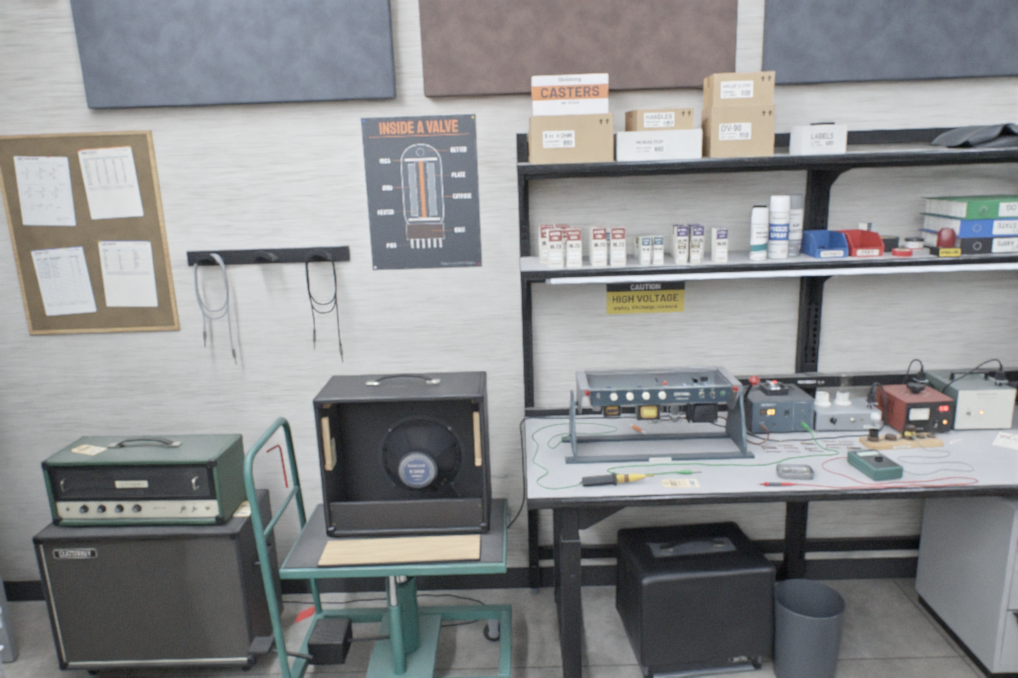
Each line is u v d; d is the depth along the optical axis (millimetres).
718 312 2835
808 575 3103
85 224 2756
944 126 2664
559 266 2450
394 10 2581
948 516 2689
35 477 3019
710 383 2549
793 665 2463
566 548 2279
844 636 2750
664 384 2515
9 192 2729
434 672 2635
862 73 2569
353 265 2800
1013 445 2433
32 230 2763
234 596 2538
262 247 2785
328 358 2889
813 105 2650
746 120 2367
